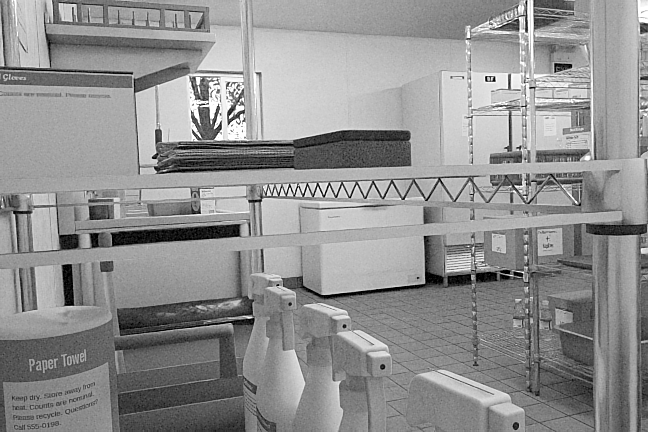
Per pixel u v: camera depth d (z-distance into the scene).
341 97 5.630
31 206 0.989
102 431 0.593
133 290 1.909
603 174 0.308
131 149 0.296
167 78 2.325
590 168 0.293
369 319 4.193
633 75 0.305
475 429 0.327
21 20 1.237
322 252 4.929
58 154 0.282
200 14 4.829
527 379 2.677
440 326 3.926
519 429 0.315
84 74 0.286
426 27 5.526
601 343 0.320
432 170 0.260
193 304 1.895
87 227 1.810
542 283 5.312
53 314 0.633
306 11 4.860
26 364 0.548
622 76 0.304
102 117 0.290
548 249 2.784
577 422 2.332
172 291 1.954
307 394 0.591
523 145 2.610
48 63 1.804
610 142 0.308
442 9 4.955
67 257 0.208
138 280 1.913
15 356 0.548
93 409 0.582
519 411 0.315
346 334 0.484
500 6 4.933
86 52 1.903
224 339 0.994
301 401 0.602
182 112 5.096
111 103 0.291
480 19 5.318
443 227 0.263
